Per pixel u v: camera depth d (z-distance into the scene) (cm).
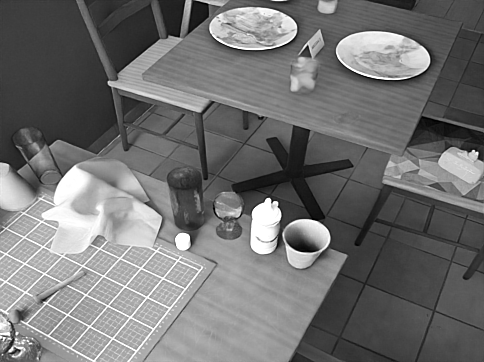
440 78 254.7
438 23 155.3
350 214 192.1
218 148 216.3
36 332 83.0
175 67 136.5
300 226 89.4
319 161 211.8
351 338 157.3
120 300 87.4
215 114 232.0
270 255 94.7
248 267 92.8
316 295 88.9
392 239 184.4
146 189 105.7
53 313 85.4
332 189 200.9
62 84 173.5
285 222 189.0
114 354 80.6
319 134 223.6
